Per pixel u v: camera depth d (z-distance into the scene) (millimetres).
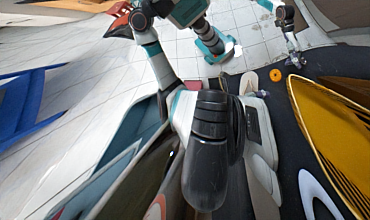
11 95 1400
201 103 174
